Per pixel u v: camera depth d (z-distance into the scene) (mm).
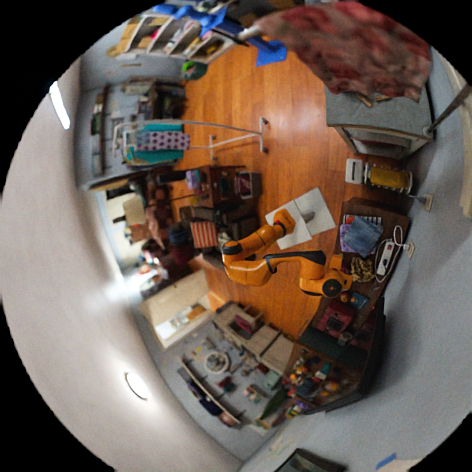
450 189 208
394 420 107
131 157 996
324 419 468
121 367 939
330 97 413
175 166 3175
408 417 79
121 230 4936
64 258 751
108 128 1486
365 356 343
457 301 134
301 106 1137
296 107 1171
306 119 1184
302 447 343
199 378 2187
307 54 115
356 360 406
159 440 403
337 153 1175
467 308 95
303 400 813
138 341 2293
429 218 370
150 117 1787
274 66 994
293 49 106
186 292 3791
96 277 1690
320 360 1130
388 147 805
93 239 2224
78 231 1358
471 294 94
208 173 1527
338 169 1238
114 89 1029
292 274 2122
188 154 2645
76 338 486
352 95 355
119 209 4654
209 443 934
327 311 1061
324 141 1195
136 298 3916
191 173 1632
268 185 1813
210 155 2249
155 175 2998
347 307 1023
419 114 221
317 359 1116
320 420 500
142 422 473
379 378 318
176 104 2029
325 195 1429
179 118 2410
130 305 3614
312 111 1106
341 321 1006
